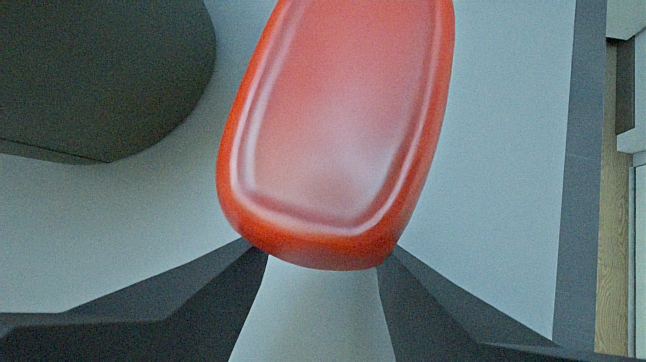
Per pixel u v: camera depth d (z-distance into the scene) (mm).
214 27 266
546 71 238
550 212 207
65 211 225
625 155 1068
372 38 59
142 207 223
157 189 226
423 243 206
